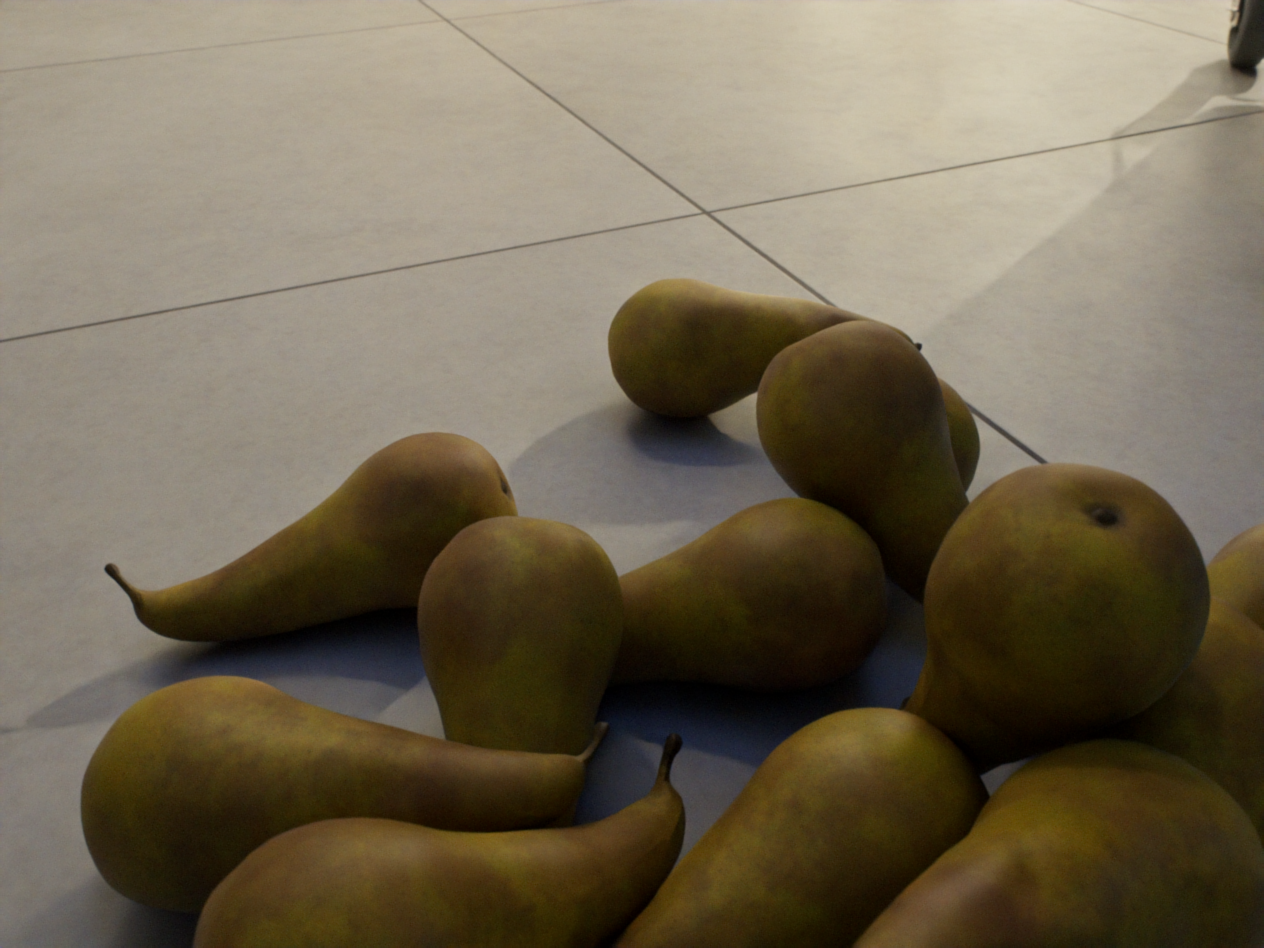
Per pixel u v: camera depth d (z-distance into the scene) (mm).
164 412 556
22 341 621
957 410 437
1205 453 508
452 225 745
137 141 901
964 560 275
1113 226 721
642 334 507
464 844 264
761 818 285
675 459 513
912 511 384
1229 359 577
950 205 756
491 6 1266
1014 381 564
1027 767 271
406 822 265
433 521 396
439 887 245
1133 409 540
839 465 376
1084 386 558
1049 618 257
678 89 988
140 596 402
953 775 287
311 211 770
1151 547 258
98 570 456
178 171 841
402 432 536
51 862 341
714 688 395
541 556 332
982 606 268
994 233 716
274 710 308
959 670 283
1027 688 268
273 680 402
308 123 930
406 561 396
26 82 1049
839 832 277
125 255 715
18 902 330
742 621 361
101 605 438
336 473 509
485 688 320
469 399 560
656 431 532
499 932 254
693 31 1155
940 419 387
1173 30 1119
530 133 897
